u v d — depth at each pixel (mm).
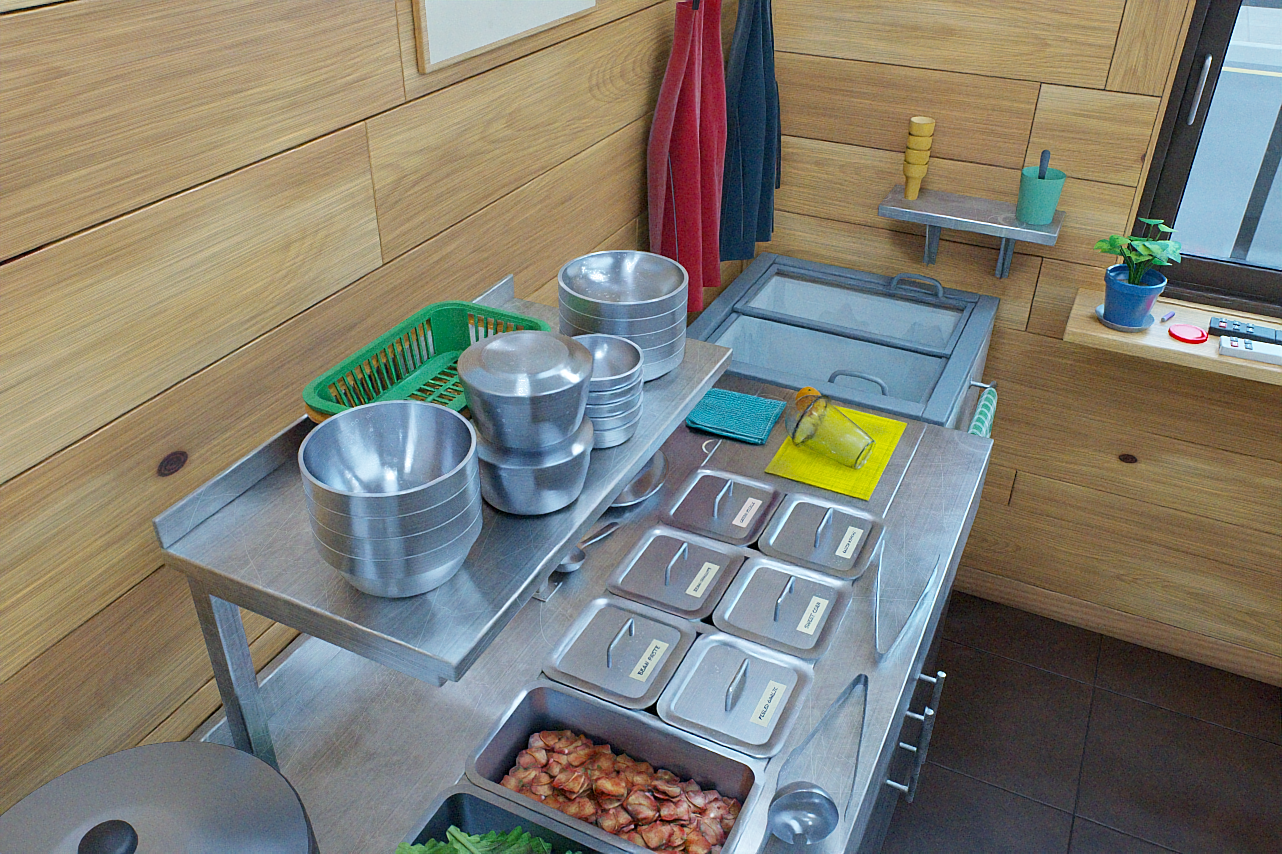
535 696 1315
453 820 1189
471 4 1292
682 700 1298
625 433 980
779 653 1364
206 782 867
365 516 732
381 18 1172
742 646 1373
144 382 997
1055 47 2043
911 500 1662
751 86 2059
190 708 1165
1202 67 2006
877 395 1940
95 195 900
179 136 964
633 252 1139
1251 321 2111
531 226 1587
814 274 2413
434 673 762
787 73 2301
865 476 1712
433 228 1360
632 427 983
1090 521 2495
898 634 1375
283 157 1088
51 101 843
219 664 911
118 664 1054
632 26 1726
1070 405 2378
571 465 866
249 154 1046
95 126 884
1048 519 2542
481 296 1194
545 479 862
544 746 1298
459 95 1340
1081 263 2218
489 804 1165
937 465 1747
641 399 988
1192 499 2357
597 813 1217
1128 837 2125
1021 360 2379
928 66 2164
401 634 771
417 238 1333
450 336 1096
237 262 1066
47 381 902
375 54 1177
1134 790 2223
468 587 816
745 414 1866
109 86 887
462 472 757
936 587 1486
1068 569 2583
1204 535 2386
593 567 1513
